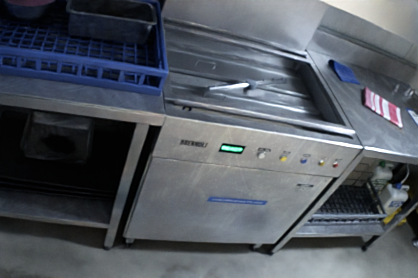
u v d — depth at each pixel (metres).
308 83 1.706
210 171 1.341
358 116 1.514
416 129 1.671
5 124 1.608
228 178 1.387
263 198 1.521
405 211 1.931
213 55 1.639
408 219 2.612
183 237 1.667
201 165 1.310
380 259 2.216
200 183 1.385
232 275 1.823
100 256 1.662
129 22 1.220
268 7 1.587
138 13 1.354
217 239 1.725
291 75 1.748
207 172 1.343
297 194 1.540
